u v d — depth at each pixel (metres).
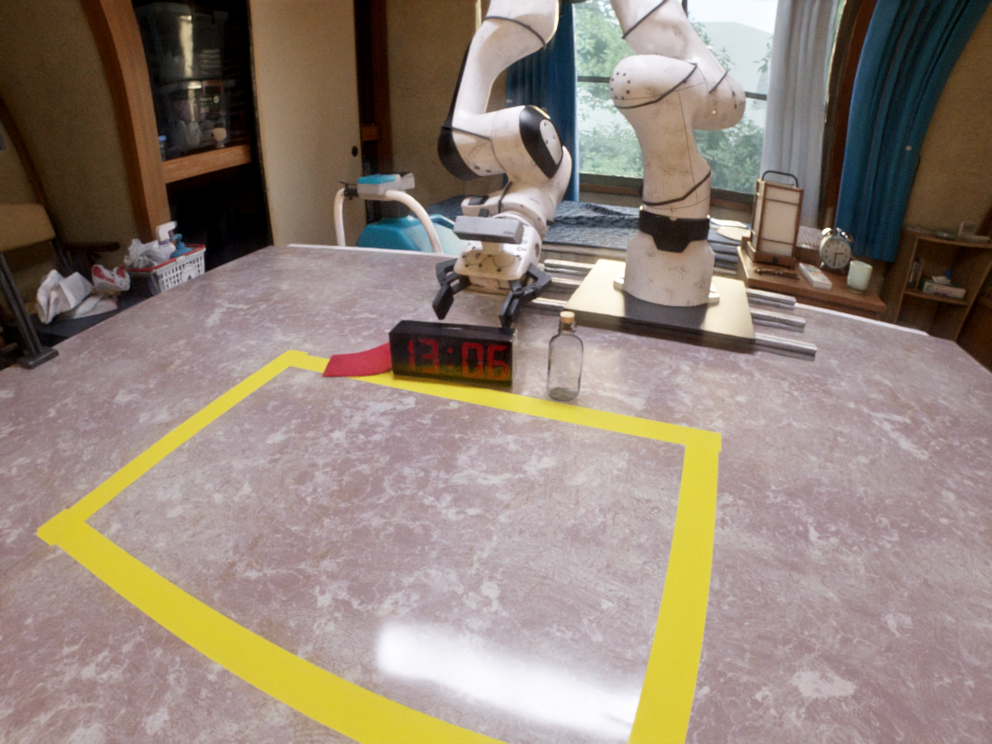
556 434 0.541
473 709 0.282
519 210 0.711
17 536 0.380
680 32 0.641
